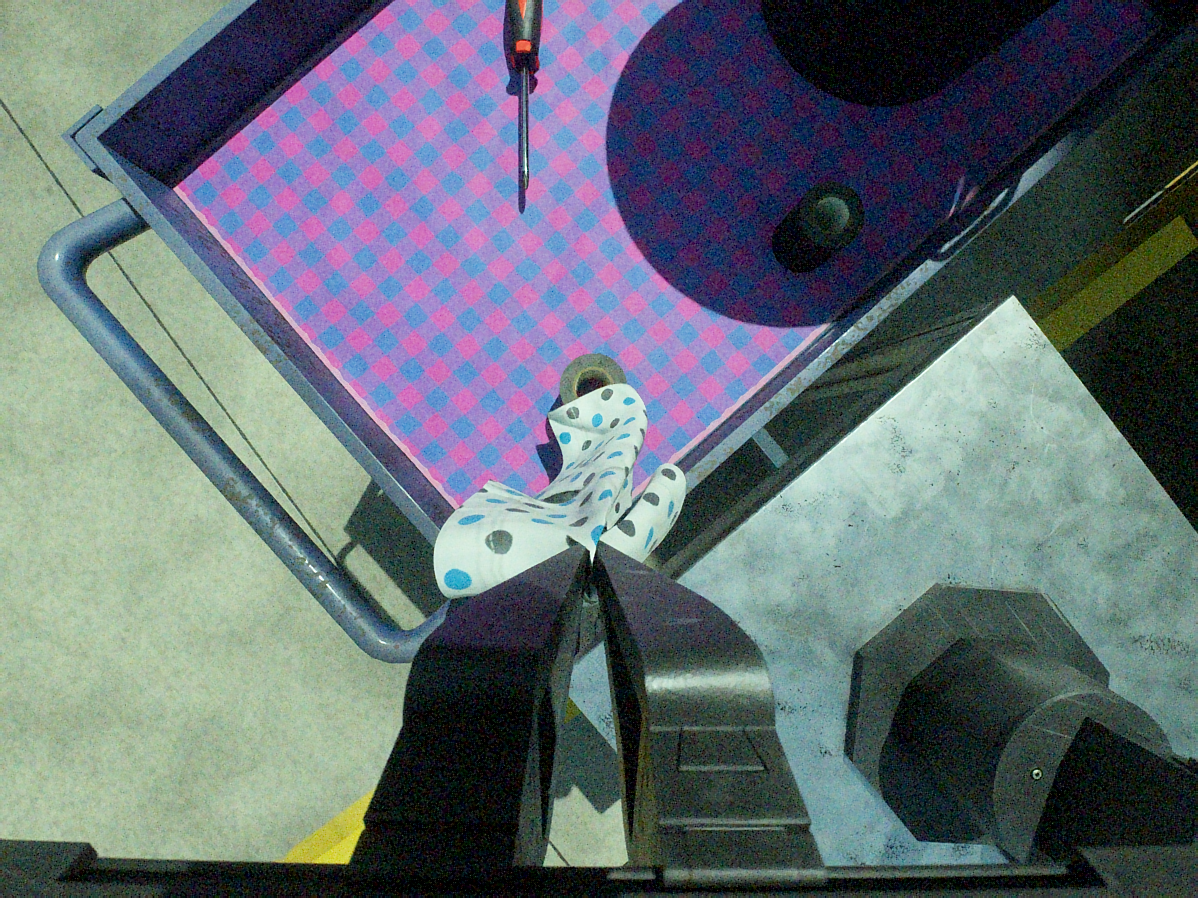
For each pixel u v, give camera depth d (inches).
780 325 14.61
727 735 2.49
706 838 2.05
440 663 2.59
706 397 14.56
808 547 13.48
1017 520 13.63
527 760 2.39
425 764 2.31
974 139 14.73
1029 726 10.37
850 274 14.66
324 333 14.25
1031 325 13.61
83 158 12.02
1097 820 9.59
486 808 2.13
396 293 14.30
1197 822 8.21
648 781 2.46
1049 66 14.78
